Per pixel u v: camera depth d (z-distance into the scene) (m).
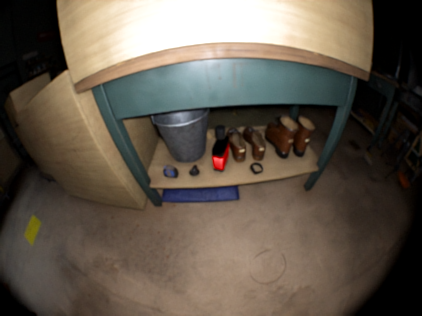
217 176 0.702
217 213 0.751
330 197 0.594
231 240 0.604
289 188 0.766
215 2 0.210
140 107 0.443
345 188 0.580
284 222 0.602
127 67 0.316
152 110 0.449
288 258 0.427
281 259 0.438
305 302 0.175
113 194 0.728
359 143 0.824
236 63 0.344
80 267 0.432
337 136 0.436
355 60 0.193
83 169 0.611
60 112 0.400
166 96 0.418
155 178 0.745
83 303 0.223
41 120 0.426
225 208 0.768
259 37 0.252
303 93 0.365
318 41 0.213
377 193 0.364
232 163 0.754
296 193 0.721
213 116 1.636
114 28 0.245
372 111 0.734
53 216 0.718
